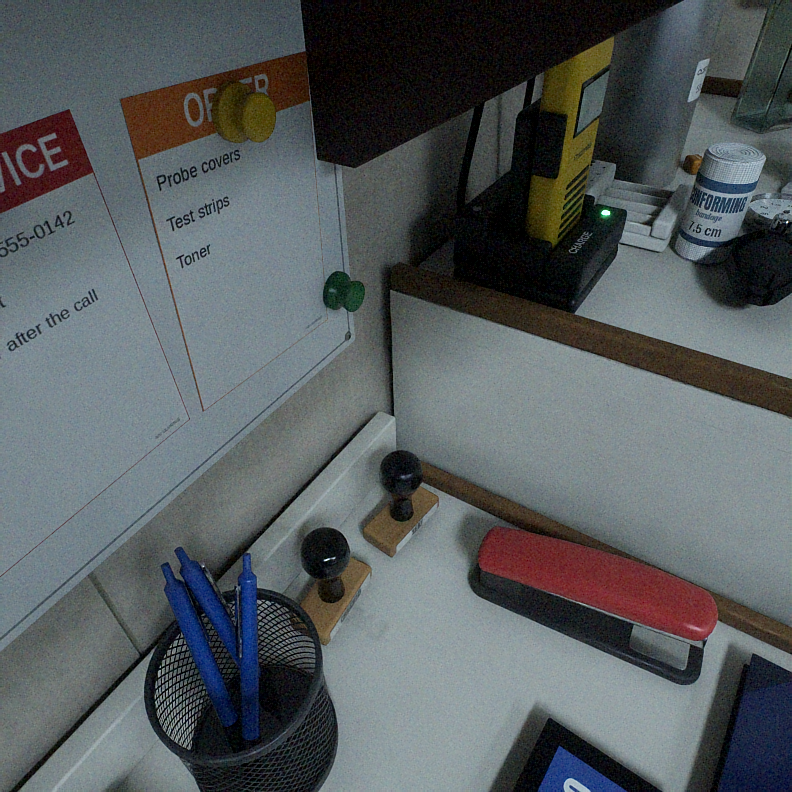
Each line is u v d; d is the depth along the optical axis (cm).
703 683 36.8
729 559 40.3
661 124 50.4
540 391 40.8
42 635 28.1
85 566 28.1
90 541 27.8
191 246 26.7
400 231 43.1
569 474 43.8
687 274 43.6
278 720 35.5
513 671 37.6
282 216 31.0
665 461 38.5
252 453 37.3
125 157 22.6
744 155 40.4
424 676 37.5
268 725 35.3
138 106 22.3
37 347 22.2
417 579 42.5
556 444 42.8
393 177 39.9
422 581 42.4
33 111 19.4
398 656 38.5
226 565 39.2
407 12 24.8
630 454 39.7
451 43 24.6
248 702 30.7
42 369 22.7
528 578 37.5
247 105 24.5
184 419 30.1
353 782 33.3
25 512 24.3
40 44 18.9
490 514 46.6
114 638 32.5
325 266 35.8
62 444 24.6
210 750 34.4
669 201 46.8
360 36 26.6
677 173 57.3
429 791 32.9
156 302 26.2
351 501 46.1
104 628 31.5
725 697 36.2
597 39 21.7
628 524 43.5
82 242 22.3
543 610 39.7
